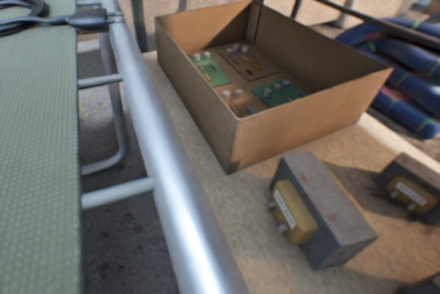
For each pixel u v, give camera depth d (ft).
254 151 1.104
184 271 0.254
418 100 1.989
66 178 0.332
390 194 1.049
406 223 0.962
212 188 1.104
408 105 2.049
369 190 1.068
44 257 0.259
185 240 0.270
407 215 0.985
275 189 0.906
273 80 1.705
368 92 1.189
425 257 0.875
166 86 1.724
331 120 1.220
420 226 0.953
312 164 0.898
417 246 0.901
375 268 0.852
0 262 0.257
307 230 0.778
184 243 0.268
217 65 1.867
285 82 1.610
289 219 0.834
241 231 0.955
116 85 1.419
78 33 0.744
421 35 1.494
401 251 0.890
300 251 0.895
